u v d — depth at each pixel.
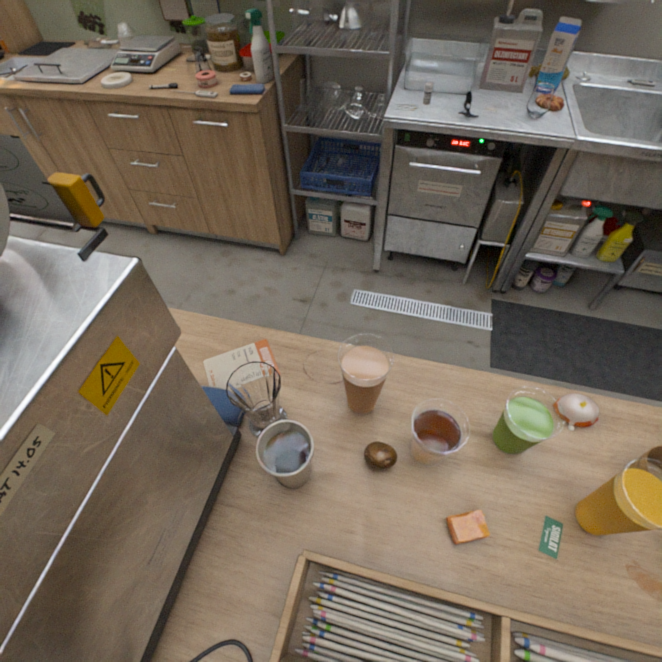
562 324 1.974
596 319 1.990
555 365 1.831
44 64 1.801
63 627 0.345
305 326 2.017
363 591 0.555
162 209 2.264
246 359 0.842
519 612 0.518
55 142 2.057
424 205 1.866
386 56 1.508
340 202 2.451
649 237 1.905
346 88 2.076
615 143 1.355
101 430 0.351
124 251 2.410
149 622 0.505
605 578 0.582
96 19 2.100
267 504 0.664
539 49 1.705
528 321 1.991
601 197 1.579
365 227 2.306
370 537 0.629
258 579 0.597
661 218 1.993
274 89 1.741
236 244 2.410
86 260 0.358
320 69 2.032
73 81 1.790
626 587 0.573
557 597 0.570
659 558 0.594
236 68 1.816
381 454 0.665
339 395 0.785
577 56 1.685
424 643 0.510
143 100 1.710
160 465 0.463
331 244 2.391
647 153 1.350
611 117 1.727
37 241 0.378
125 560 0.426
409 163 1.715
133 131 1.876
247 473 0.697
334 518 0.648
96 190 0.367
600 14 1.558
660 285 1.995
